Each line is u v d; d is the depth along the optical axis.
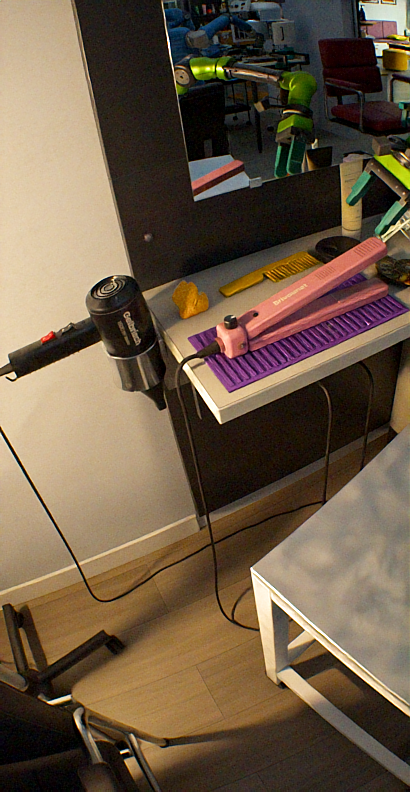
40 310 0.851
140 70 0.650
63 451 1.067
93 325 0.754
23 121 0.645
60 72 0.622
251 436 1.277
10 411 0.943
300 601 0.554
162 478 1.267
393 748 0.889
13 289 0.804
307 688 0.901
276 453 1.372
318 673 1.094
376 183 0.973
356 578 0.565
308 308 0.756
